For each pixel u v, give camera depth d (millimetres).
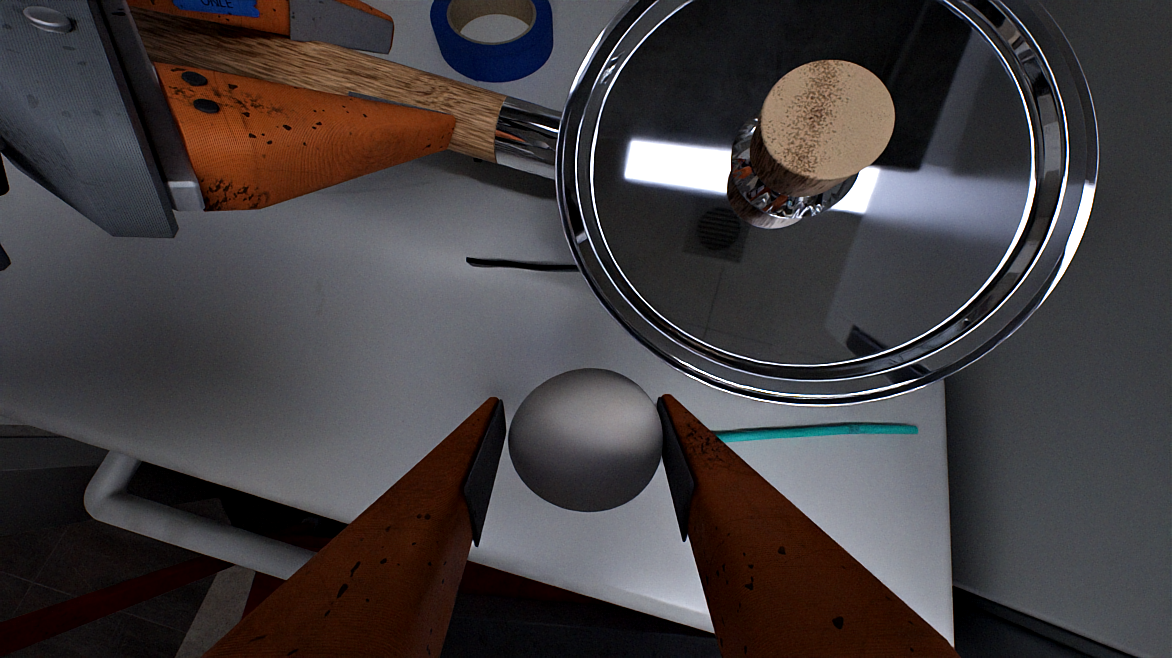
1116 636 180
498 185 310
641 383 265
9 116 70
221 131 90
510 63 331
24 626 401
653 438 102
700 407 262
